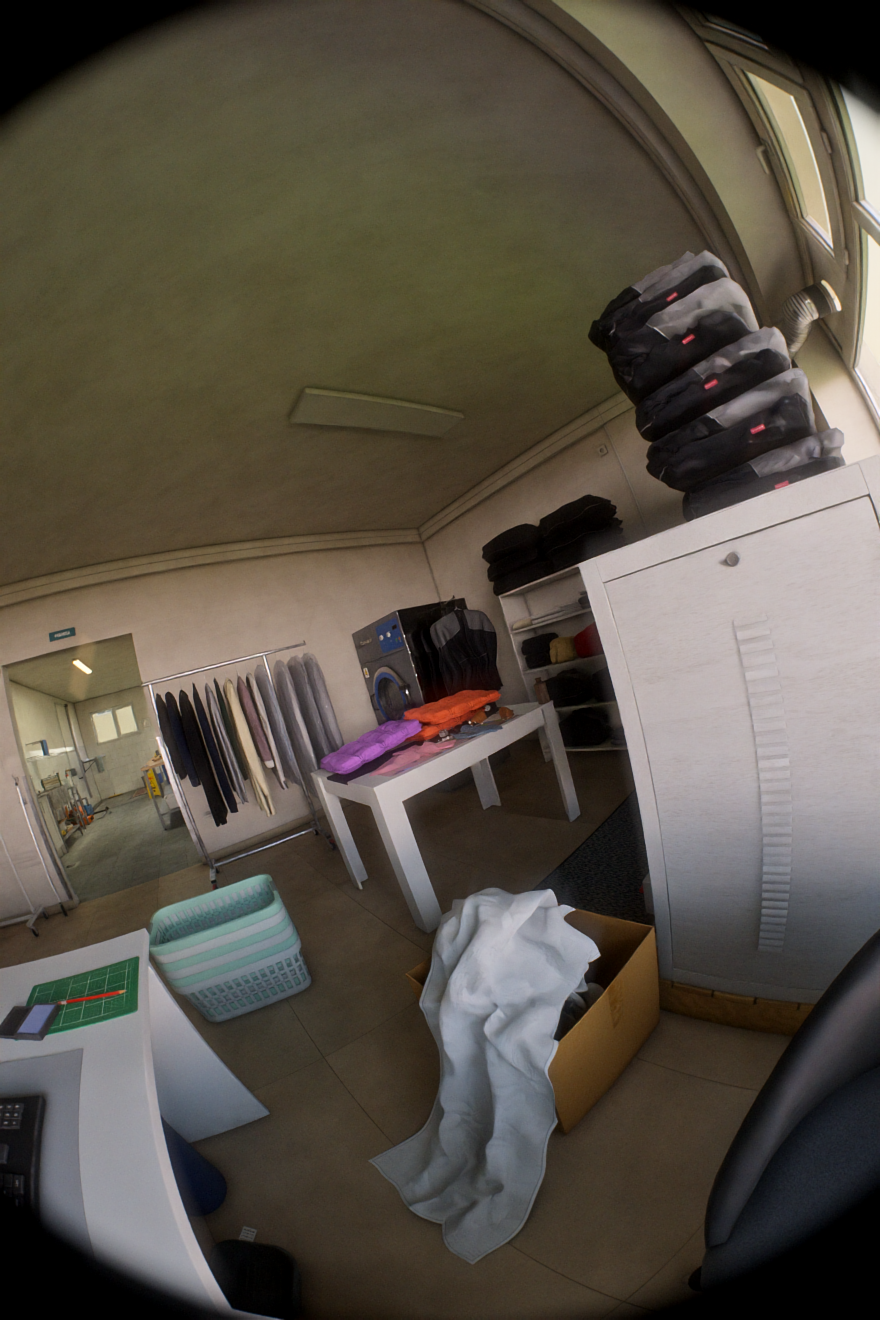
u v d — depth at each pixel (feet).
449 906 5.692
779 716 1.769
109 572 9.261
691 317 1.854
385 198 2.786
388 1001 3.783
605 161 2.244
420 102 1.433
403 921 5.550
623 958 2.684
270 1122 1.935
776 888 1.801
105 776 28.311
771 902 1.831
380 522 14.437
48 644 8.045
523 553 10.375
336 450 8.715
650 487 9.044
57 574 8.236
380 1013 3.583
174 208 1.929
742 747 1.969
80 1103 0.514
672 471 2.380
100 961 1.726
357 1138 1.811
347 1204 1.053
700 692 2.138
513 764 12.217
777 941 1.768
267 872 8.473
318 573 13.609
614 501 10.050
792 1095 0.432
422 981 2.815
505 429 9.858
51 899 6.570
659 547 2.149
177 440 6.111
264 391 5.860
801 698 1.655
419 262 4.004
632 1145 1.252
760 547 1.692
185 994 3.386
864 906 1.288
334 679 13.295
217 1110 1.791
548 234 3.679
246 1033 3.285
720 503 2.262
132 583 9.820
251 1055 2.902
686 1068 1.781
